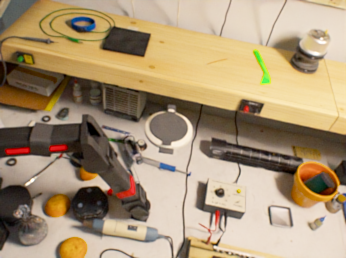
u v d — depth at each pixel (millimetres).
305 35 937
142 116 1306
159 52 954
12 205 913
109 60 895
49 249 904
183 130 852
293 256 989
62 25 980
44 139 640
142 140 1187
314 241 1033
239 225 1035
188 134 851
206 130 1302
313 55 931
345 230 1076
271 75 952
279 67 987
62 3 1068
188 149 1222
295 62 982
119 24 1029
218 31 1075
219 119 1356
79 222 969
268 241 1012
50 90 1207
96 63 878
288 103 874
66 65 899
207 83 885
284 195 1139
